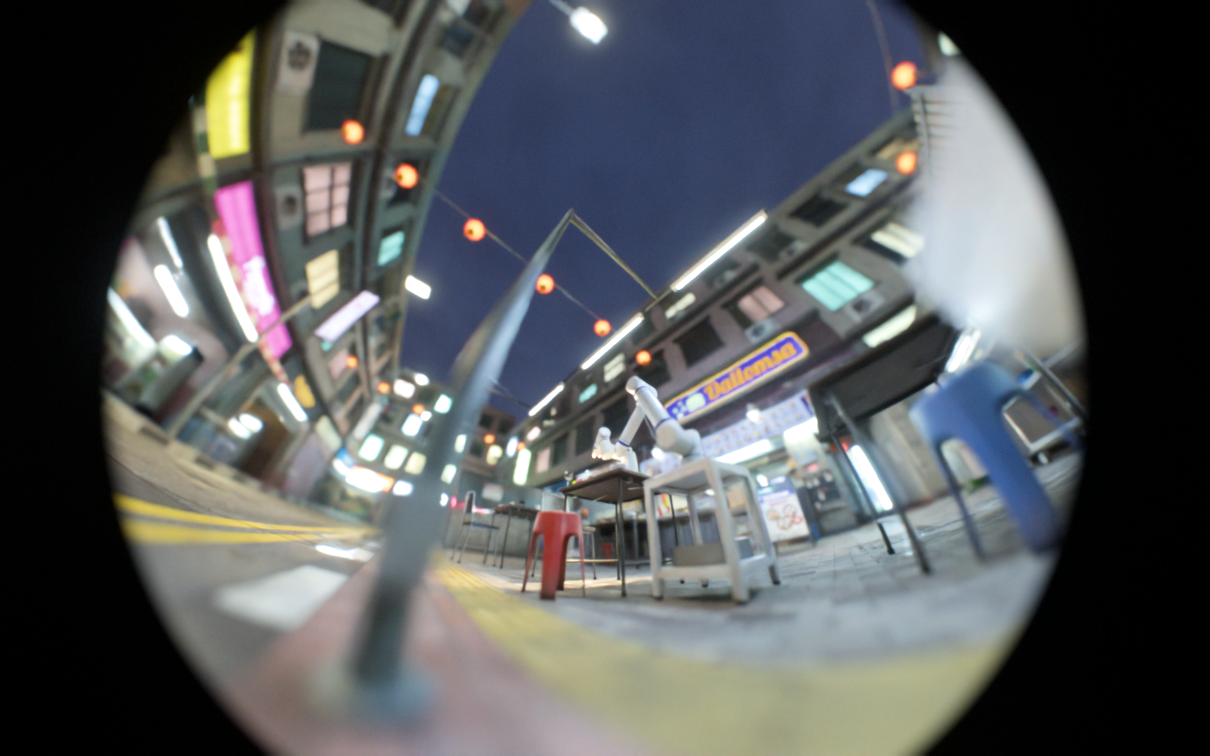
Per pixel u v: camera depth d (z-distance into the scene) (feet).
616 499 6.736
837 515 9.281
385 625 0.556
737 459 15.802
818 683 0.467
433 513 0.820
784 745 0.250
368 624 0.527
